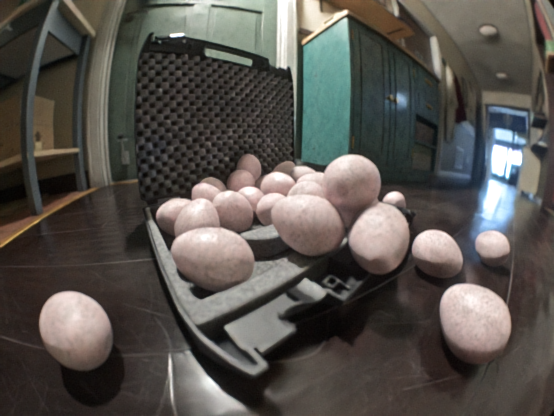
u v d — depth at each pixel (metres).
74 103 0.523
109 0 0.385
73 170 0.660
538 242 0.200
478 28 0.926
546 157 0.697
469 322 0.075
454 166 2.293
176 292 0.128
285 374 0.103
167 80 0.310
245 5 0.772
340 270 0.178
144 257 0.233
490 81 2.005
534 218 0.398
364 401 0.076
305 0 0.809
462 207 0.532
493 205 0.604
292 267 0.168
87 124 0.620
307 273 0.169
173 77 0.305
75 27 0.311
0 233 0.179
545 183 0.701
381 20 0.916
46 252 0.187
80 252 0.214
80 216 0.361
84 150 0.664
